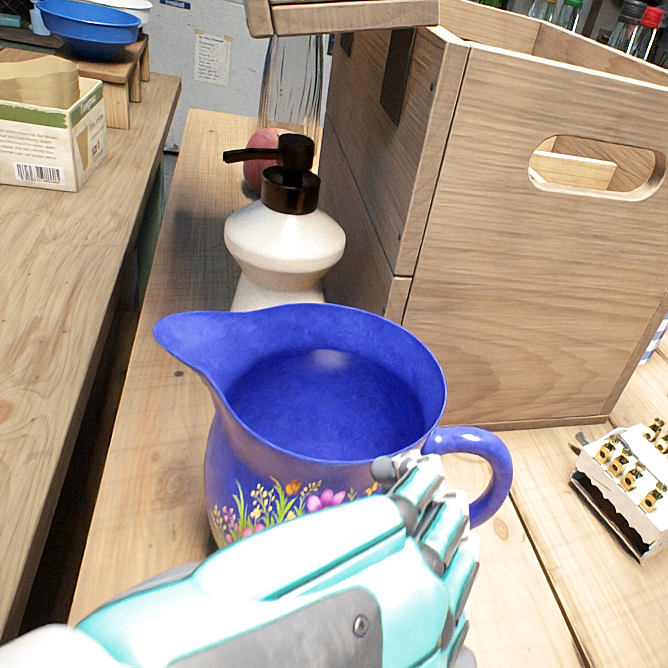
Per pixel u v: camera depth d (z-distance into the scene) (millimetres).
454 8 482
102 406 1085
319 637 94
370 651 99
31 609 771
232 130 759
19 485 336
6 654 74
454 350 328
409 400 269
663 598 308
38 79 587
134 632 82
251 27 200
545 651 268
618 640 282
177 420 330
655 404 462
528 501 343
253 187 594
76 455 984
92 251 552
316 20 205
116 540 263
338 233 313
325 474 189
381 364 270
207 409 342
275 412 288
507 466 245
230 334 232
